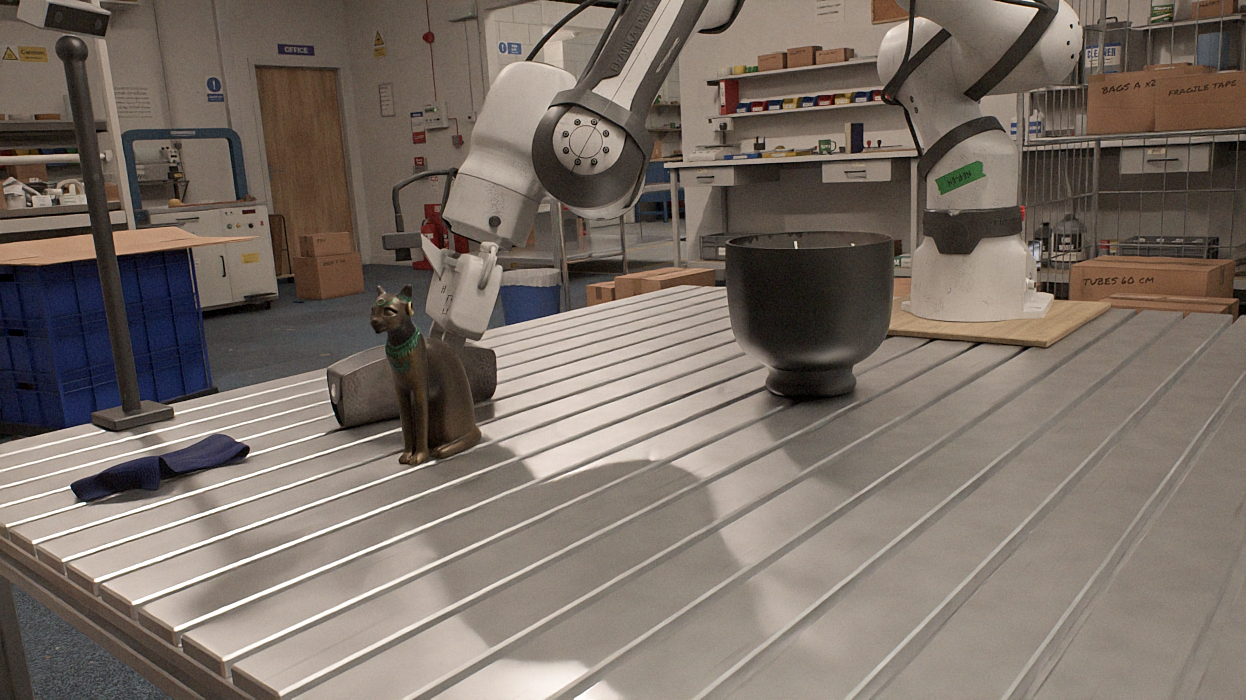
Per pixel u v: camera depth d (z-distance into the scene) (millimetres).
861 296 853
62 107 7632
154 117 8186
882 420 824
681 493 681
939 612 490
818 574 536
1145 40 5059
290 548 627
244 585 566
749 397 926
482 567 571
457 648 477
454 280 919
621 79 831
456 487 717
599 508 656
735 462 736
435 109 8793
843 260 841
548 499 680
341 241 7444
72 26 892
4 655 902
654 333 1287
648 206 13985
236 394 1070
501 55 10238
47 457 862
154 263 3480
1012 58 1094
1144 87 3106
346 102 9604
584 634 484
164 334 3529
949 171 1178
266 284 6909
